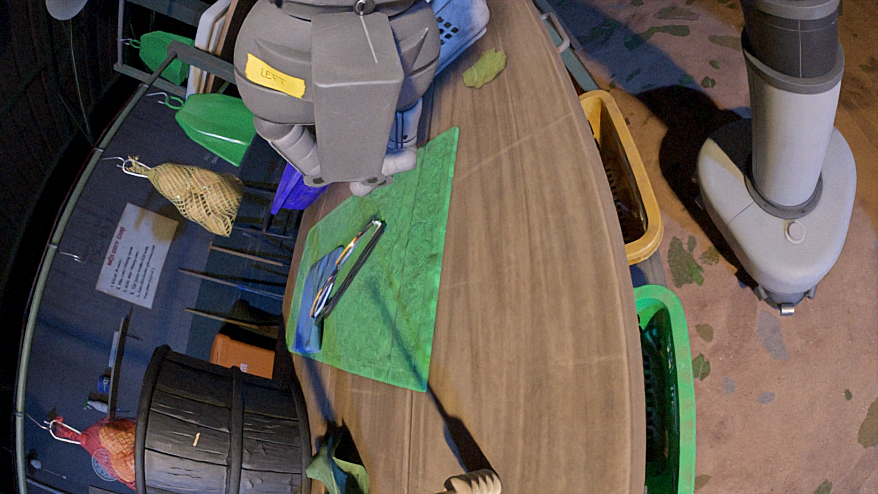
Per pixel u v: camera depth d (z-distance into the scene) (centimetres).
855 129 29.2
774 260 36.6
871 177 26.1
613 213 16.1
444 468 16.8
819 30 9.3
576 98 20.5
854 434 19.3
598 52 114.2
